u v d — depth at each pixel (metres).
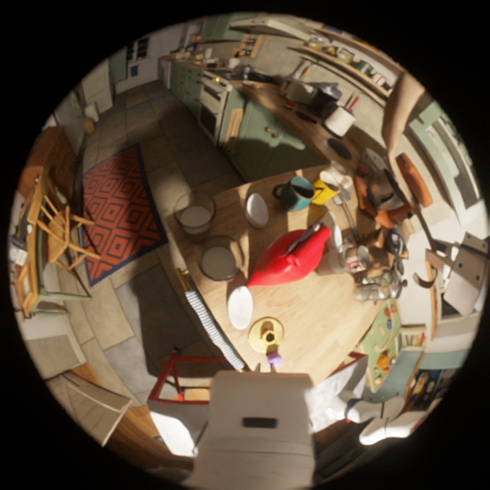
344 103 0.655
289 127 0.708
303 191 0.442
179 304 1.126
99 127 1.237
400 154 0.324
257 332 0.350
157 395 0.394
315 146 0.633
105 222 1.075
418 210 0.106
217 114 1.121
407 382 0.558
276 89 0.787
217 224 0.395
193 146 1.522
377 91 0.352
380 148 0.675
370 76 0.286
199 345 1.081
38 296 0.229
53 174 0.465
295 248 0.251
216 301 0.349
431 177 0.414
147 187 1.266
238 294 0.337
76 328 0.735
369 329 0.857
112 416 0.352
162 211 1.261
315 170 0.557
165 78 1.530
